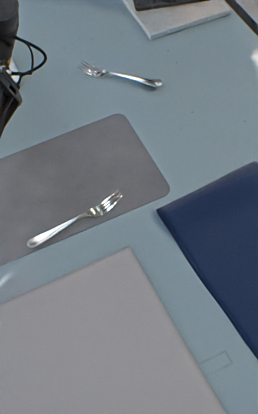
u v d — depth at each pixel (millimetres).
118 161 1233
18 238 1143
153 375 973
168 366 980
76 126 1295
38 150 1262
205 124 1278
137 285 1066
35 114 1322
